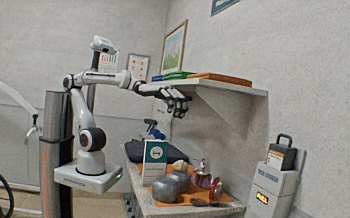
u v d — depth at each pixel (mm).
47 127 1023
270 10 824
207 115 1275
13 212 1508
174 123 1795
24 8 1916
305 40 649
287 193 600
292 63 704
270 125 784
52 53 2089
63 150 1102
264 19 861
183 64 1752
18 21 1911
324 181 526
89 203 2211
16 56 1950
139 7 2353
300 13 668
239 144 953
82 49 2196
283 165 613
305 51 649
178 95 879
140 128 2484
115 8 2266
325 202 506
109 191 2418
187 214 744
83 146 1042
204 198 872
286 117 712
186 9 1839
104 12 2231
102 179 1018
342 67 512
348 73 492
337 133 513
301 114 649
